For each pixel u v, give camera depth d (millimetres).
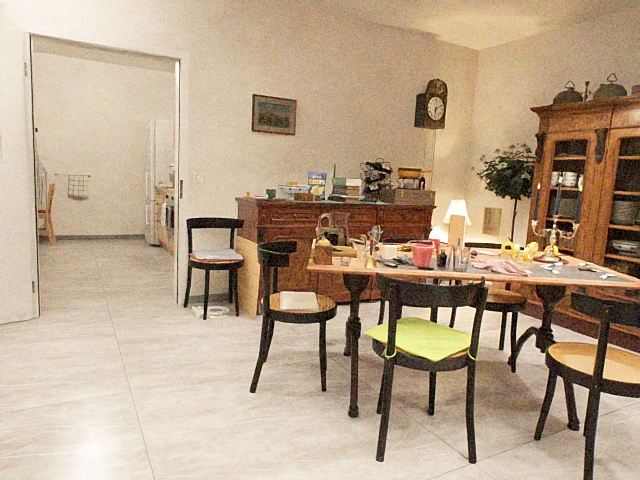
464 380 2692
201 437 1973
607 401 2522
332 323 3611
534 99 4523
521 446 2037
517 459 1938
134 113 7068
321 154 4348
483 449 1998
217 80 3773
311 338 3251
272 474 1755
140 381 2458
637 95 3221
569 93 3799
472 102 5199
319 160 4347
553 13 3943
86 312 3552
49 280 4452
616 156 3411
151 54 3513
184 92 3646
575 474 1857
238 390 2416
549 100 4383
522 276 2065
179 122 3685
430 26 4440
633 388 1686
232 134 3901
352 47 4343
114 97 6901
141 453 1840
